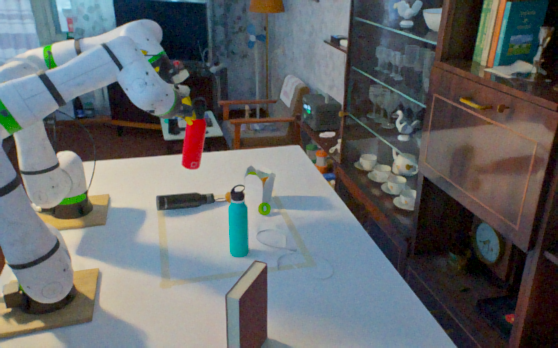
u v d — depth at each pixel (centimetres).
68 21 540.3
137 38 174.9
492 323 170.3
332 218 218.9
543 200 137.9
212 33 571.4
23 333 155.6
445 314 186.8
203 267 185.2
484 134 154.9
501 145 148.4
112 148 511.0
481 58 170.8
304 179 255.0
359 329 156.8
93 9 528.0
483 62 168.8
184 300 168.4
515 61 165.2
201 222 214.7
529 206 140.6
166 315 161.9
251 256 191.7
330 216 220.5
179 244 199.1
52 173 189.8
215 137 411.8
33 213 135.3
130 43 149.6
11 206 129.6
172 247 197.2
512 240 148.4
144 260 189.2
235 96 612.5
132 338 153.0
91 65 144.9
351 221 216.7
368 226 243.1
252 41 527.9
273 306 165.8
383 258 191.7
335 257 191.7
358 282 178.0
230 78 602.3
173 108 158.0
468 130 162.0
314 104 334.2
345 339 152.8
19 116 139.0
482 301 181.8
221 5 555.2
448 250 196.8
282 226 212.2
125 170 262.9
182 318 160.6
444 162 176.3
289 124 434.0
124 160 274.8
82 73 144.4
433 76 177.8
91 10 527.5
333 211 224.6
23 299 161.3
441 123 175.7
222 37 570.2
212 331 155.3
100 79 147.0
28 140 183.3
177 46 511.2
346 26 357.9
